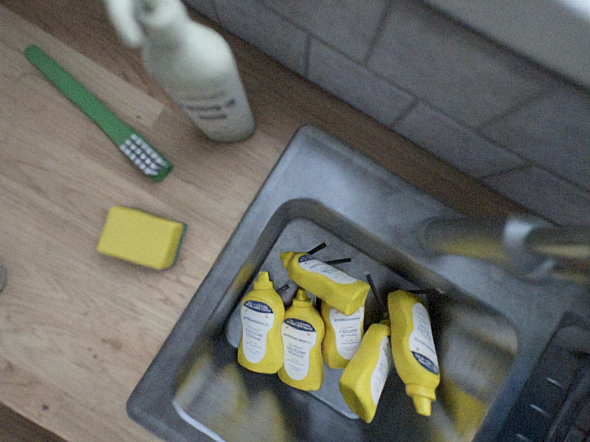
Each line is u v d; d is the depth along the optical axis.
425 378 0.360
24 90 0.332
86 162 0.329
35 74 0.333
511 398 0.317
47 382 0.318
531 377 0.324
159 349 0.320
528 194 0.298
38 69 0.334
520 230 0.194
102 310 0.322
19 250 0.324
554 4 0.123
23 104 0.332
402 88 0.255
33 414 0.317
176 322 0.321
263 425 0.366
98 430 0.316
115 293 0.322
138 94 0.333
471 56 0.189
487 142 0.258
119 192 0.328
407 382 0.375
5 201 0.327
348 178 0.327
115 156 0.329
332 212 0.332
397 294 0.448
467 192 0.329
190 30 0.175
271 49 0.314
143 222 0.288
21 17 0.336
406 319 0.415
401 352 0.381
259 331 0.434
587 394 0.304
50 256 0.324
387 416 0.446
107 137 0.330
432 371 0.373
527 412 0.322
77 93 0.320
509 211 0.328
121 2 0.118
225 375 0.412
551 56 0.142
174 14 0.152
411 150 0.331
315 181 0.327
